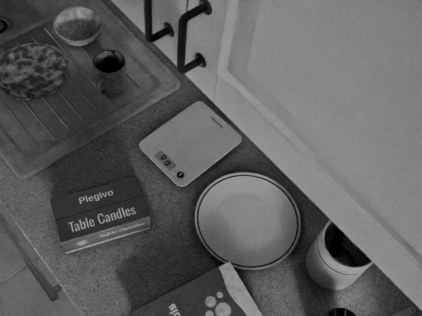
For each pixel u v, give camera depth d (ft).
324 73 1.715
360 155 1.800
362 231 2.044
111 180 4.209
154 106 4.603
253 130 2.295
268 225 4.075
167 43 2.496
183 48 2.134
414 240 1.847
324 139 1.916
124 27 5.026
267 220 4.096
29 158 4.256
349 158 1.859
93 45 4.921
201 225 4.008
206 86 2.419
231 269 3.713
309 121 1.929
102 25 5.043
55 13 5.067
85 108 4.556
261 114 2.172
